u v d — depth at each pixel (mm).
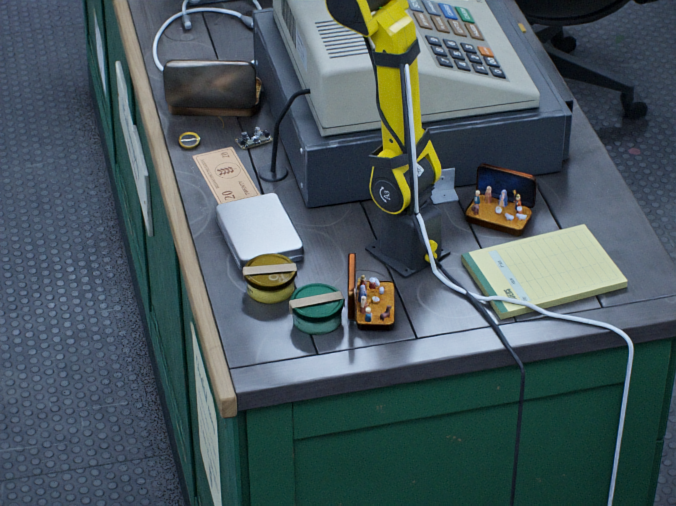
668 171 4336
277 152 2798
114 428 3638
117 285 3994
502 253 2583
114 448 3593
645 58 4736
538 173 2745
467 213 2654
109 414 3670
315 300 2464
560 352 2472
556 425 2576
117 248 4098
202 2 3147
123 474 3536
